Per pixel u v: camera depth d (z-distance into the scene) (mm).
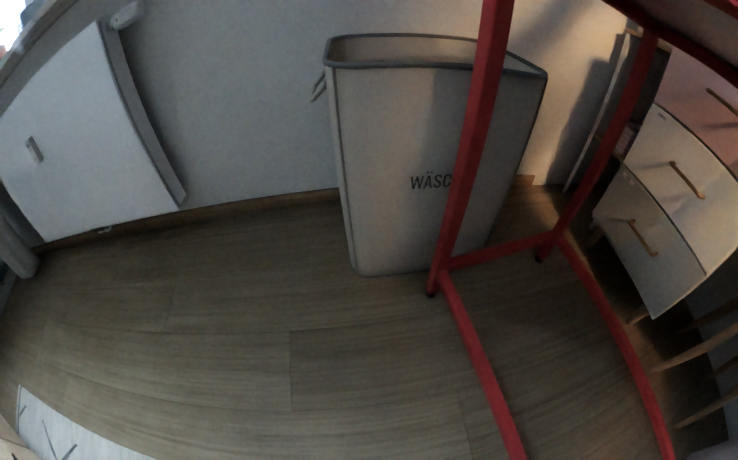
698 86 233
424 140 407
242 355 547
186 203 767
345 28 487
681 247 365
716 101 200
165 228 803
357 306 647
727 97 168
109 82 318
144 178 538
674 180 369
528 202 903
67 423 260
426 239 606
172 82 467
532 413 462
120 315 561
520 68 418
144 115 462
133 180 529
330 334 598
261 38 462
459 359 560
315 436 443
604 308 487
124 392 415
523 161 872
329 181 825
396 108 358
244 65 500
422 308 645
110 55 284
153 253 726
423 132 395
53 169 374
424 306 649
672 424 336
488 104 286
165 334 552
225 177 732
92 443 268
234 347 557
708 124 240
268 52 493
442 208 535
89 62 254
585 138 810
